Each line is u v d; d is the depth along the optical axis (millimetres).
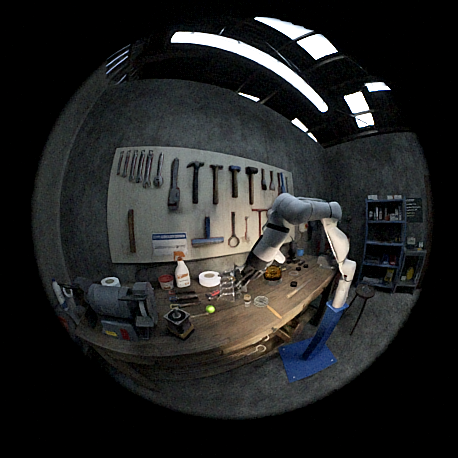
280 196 348
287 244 1409
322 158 2119
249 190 1143
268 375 433
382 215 1200
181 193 867
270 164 1308
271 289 736
